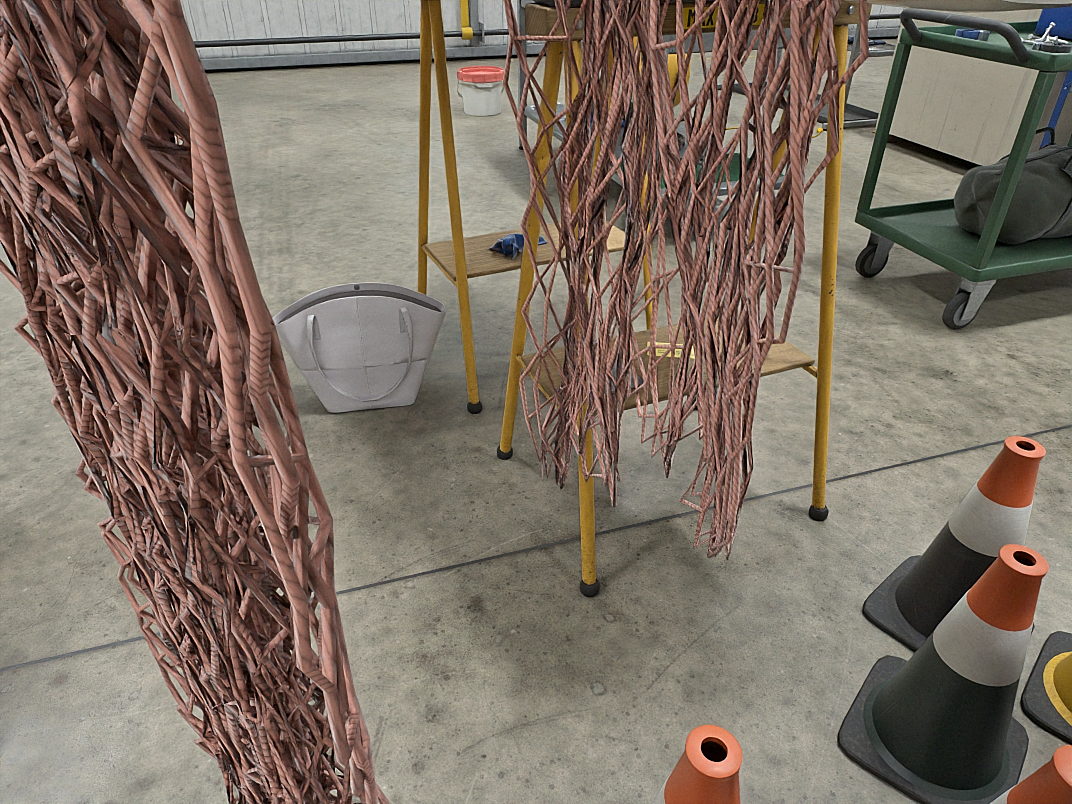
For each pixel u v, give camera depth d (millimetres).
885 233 2578
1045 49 2095
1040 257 2412
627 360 669
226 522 289
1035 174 2386
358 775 319
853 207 3463
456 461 1849
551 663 1351
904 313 2541
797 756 1202
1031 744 1220
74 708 1273
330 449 1890
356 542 1610
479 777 1172
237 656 353
